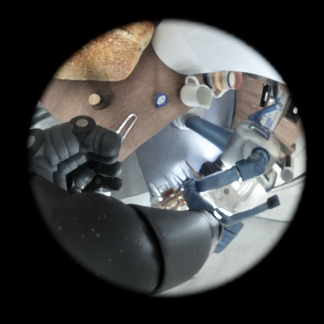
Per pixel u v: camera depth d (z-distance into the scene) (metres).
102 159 0.057
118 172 0.080
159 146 1.456
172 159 1.908
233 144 0.483
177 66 0.115
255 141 0.310
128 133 0.213
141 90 0.150
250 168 0.284
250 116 0.616
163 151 1.590
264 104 0.722
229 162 0.565
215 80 0.146
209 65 0.078
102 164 0.069
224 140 0.637
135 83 0.132
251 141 0.335
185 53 0.065
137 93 0.152
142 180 0.645
